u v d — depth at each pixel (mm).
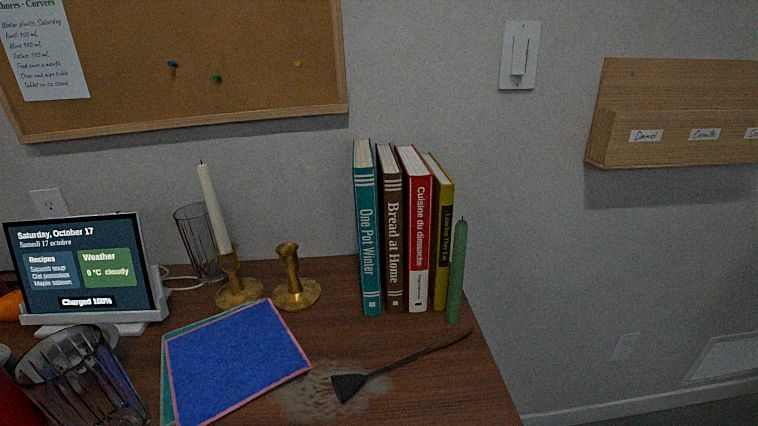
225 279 618
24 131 521
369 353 446
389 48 515
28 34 453
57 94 497
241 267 654
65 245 468
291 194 621
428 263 477
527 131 588
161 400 376
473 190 637
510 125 582
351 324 499
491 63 531
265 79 514
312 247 677
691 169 641
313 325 500
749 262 778
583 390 982
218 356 437
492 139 592
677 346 918
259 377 404
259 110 532
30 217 610
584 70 541
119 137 551
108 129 526
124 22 459
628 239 715
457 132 584
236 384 395
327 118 561
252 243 665
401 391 389
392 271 477
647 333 876
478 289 753
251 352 443
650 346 906
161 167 581
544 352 877
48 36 457
